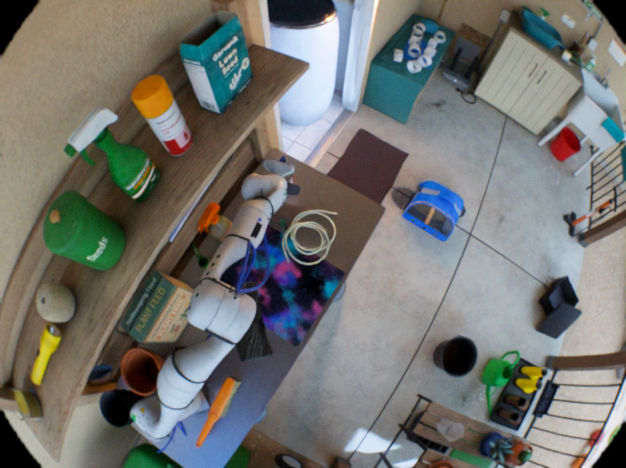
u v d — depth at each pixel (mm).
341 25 1764
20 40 187
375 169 2154
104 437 1024
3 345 357
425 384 1703
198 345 545
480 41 2256
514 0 1648
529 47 1640
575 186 2205
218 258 529
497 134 2326
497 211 2087
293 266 1035
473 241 2007
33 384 401
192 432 842
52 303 400
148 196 546
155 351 928
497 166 2216
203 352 521
